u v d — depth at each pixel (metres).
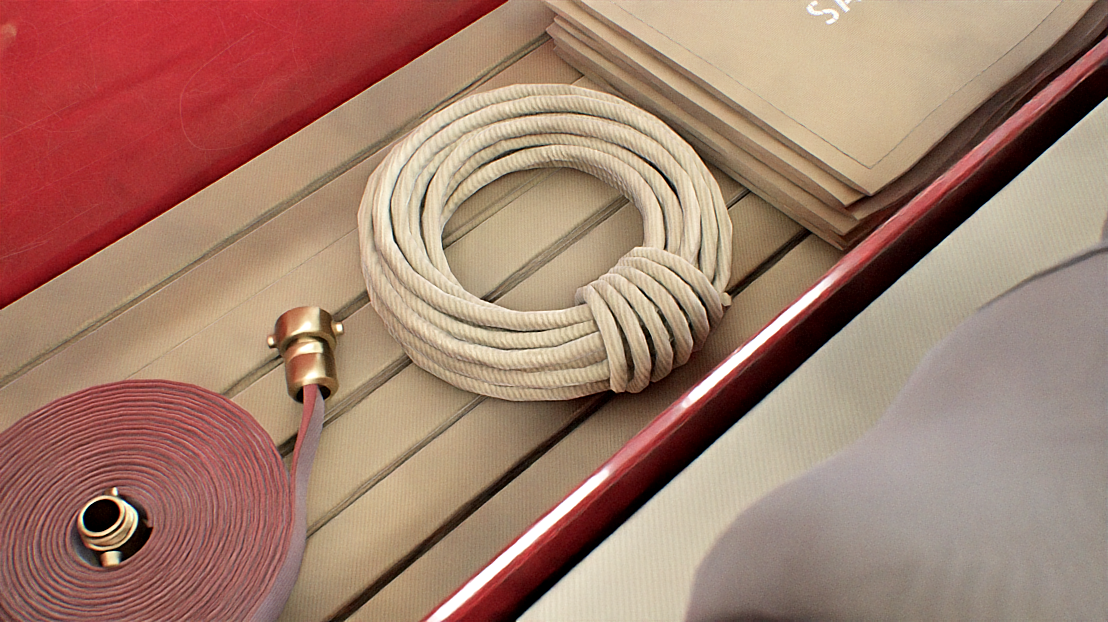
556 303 1.010
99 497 0.825
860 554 0.245
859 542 0.248
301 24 1.058
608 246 1.045
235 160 1.106
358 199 1.077
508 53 1.185
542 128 1.023
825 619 0.235
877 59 1.021
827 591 0.239
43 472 0.860
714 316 0.925
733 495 0.593
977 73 1.013
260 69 1.057
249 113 1.081
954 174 0.686
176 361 0.966
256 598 0.805
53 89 0.921
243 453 0.867
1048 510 0.240
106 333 0.993
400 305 0.916
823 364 0.638
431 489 0.909
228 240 1.063
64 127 0.950
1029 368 0.311
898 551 0.239
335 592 0.862
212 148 1.076
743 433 0.613
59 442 0.876
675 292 0.903
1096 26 1.144
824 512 0.268
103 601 0.804
